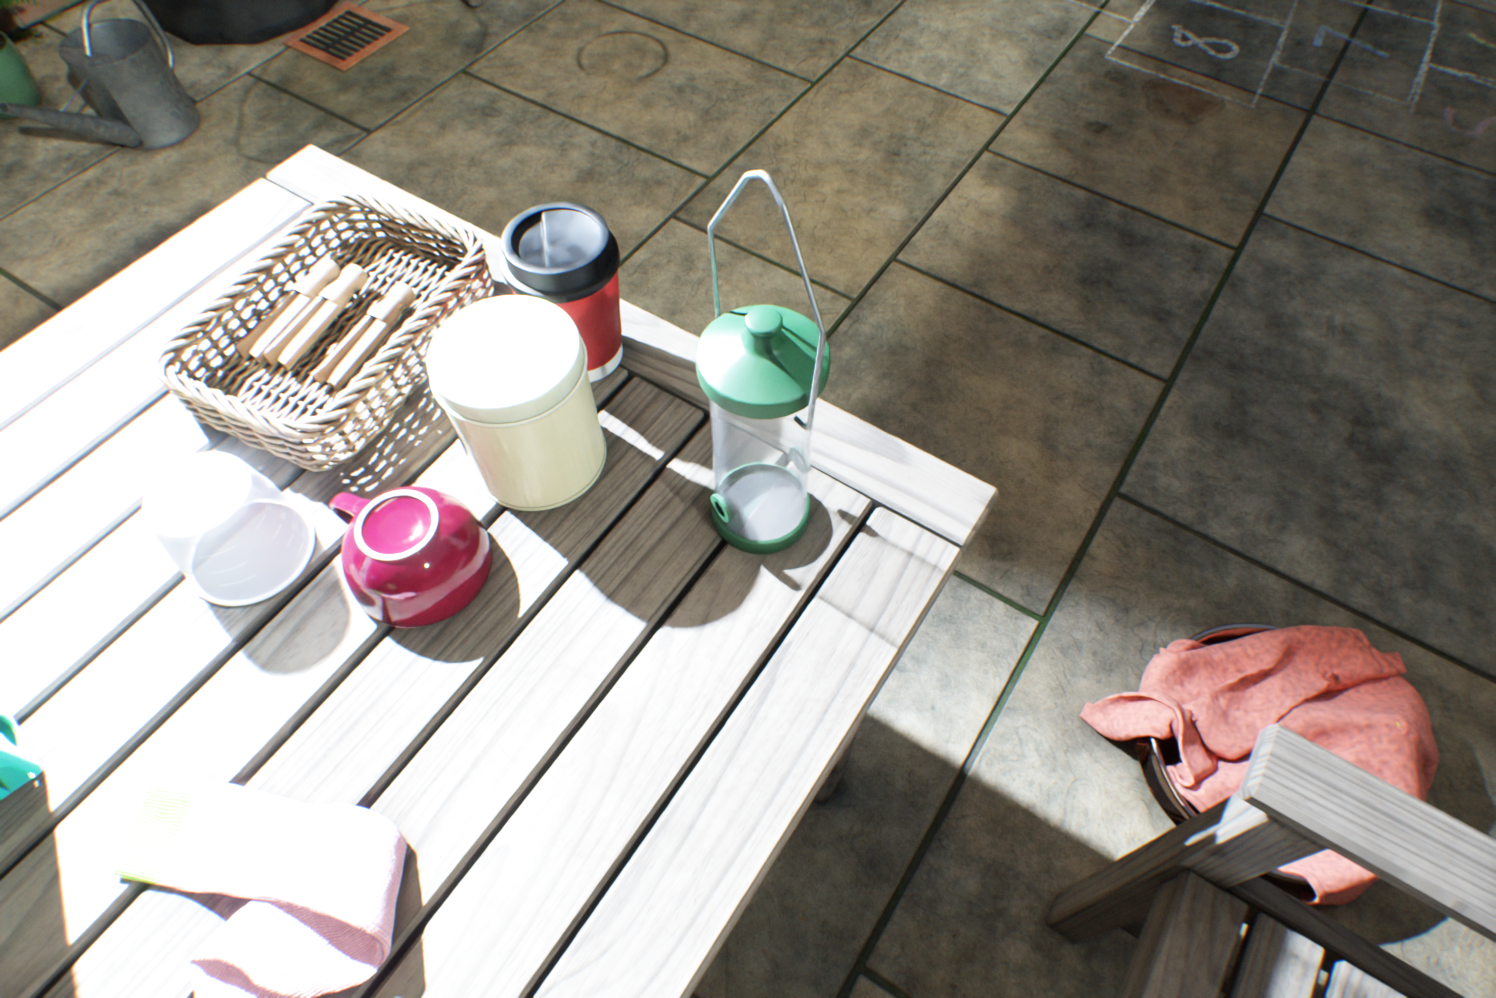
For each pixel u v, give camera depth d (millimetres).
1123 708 1273
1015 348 1729
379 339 719
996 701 1353
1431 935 1185
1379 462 1598
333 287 732
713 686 589
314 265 790
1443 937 1184
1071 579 1467
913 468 683
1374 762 1170
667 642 604
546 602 629
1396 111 2162
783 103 2137
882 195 1963
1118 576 1468
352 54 2219
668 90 2158
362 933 498
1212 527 1521
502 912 514
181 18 2183
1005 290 1813
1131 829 1254
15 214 1897
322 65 2199
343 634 604
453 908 514
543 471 620
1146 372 1710
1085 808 1269
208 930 506
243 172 1980
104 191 1940
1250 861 735
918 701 1351
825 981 1148
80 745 561
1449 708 1354
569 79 2177
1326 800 638
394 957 507
